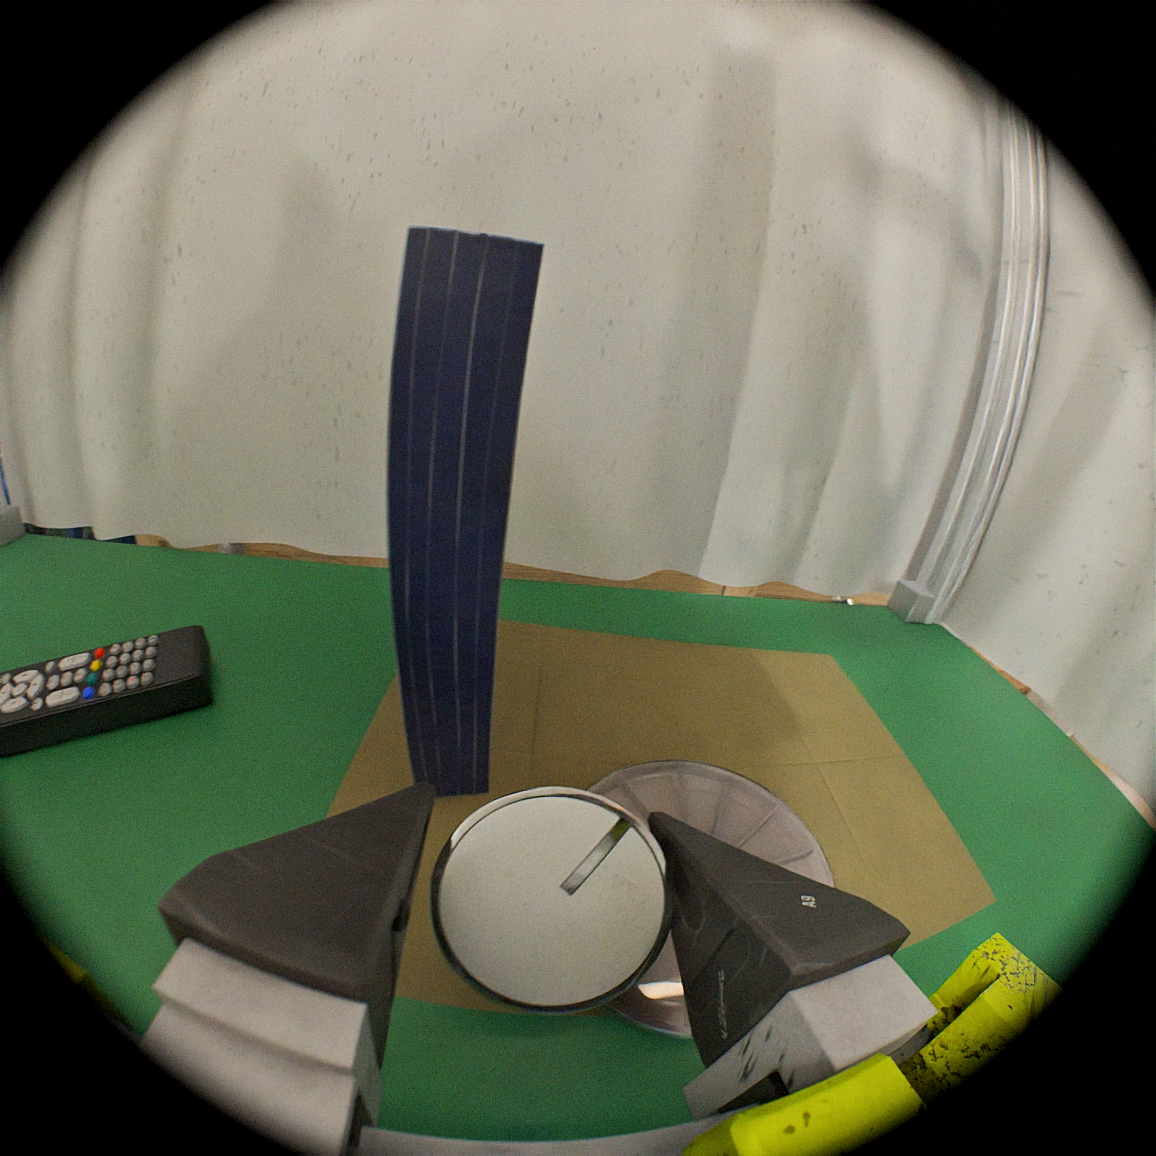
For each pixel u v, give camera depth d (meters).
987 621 0.310
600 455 0.297
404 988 0.075
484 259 0.068
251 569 0.258
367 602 0.252
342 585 0.264
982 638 0.314
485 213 0.211
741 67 0.156
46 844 0.053
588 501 0.313
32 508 0.219
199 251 0.173
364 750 0.152
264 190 0.171
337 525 0.291
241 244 0.186
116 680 0.115
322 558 0.425
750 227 0.238
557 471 0.303
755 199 0.226
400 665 0.107
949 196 0.193
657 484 0.312
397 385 0.076
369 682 0.189
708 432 0.319
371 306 0.226
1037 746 0.181
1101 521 0.186
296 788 0.126
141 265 0.166
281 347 0.233
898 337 0.268
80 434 0.196
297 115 0.145
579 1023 0.074
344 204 0.187
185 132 0.112
